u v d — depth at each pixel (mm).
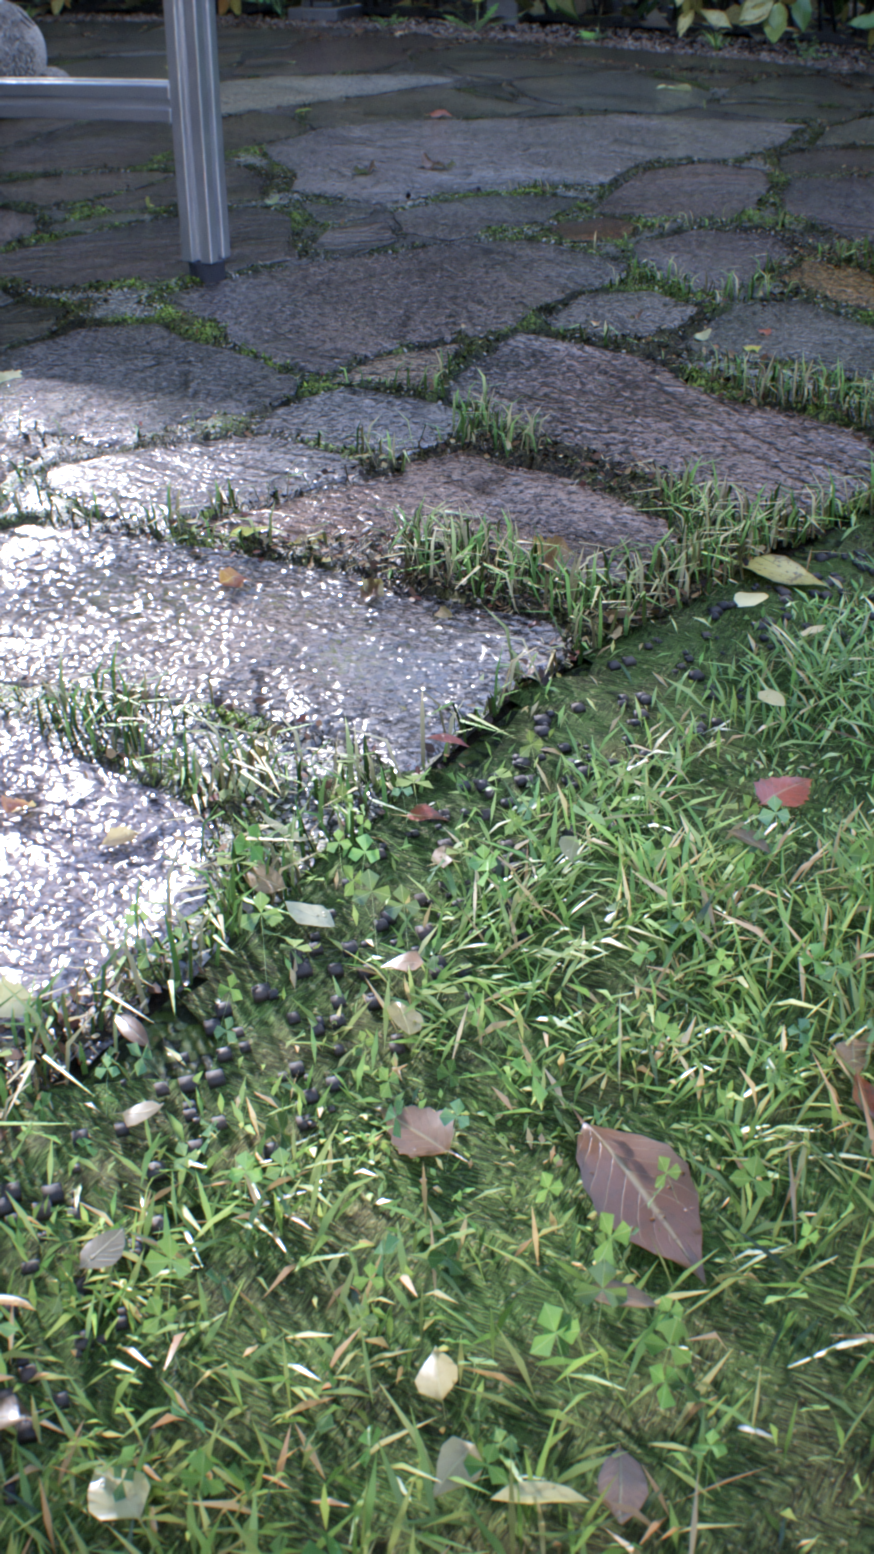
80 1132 599
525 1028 658
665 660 932
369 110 2727
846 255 1757
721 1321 528
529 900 723
